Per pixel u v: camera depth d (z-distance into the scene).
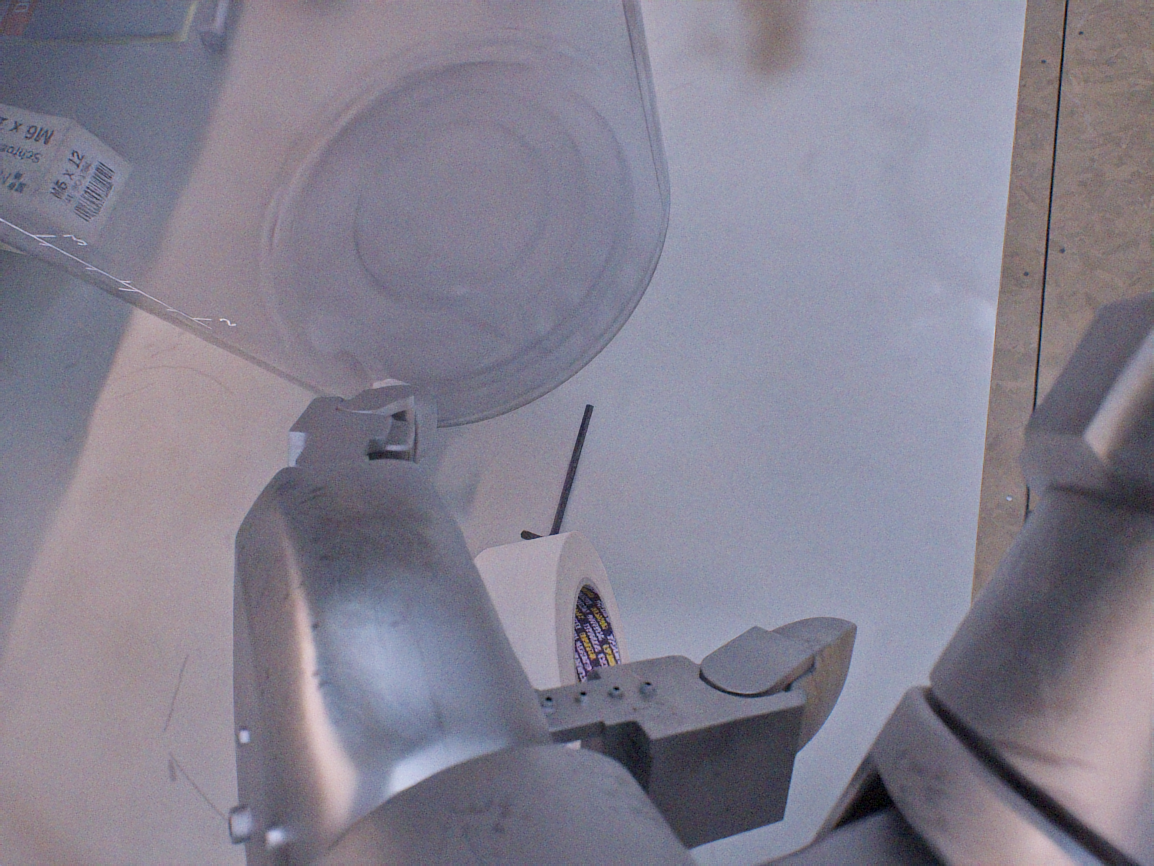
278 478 0.147
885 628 0.337
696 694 0.144
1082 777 0.071
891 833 0.095
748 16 0.453
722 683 0.149
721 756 0.139
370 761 0.101
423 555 0.130
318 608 0.116
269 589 0.125
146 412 0.481
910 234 0.387
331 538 0.128
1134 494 0.074
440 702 0.110
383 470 0.154
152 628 0.433
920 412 0.360
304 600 0.117
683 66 0.454
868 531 0.350
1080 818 0.070
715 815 0.143
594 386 0.407
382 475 0.151
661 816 0.098
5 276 0.551
